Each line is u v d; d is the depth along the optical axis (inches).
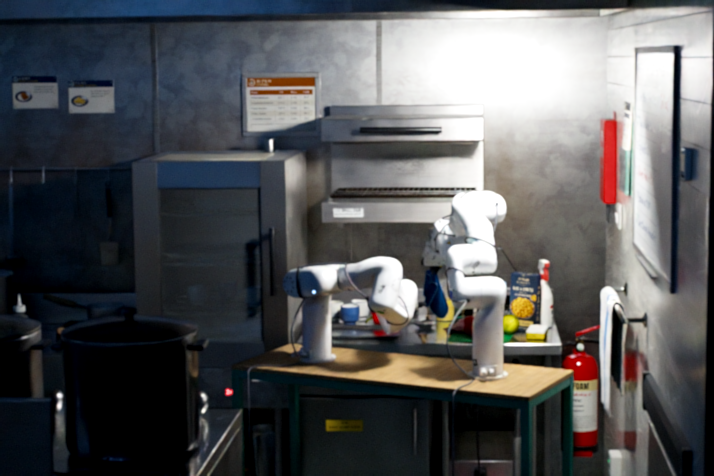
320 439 203.30
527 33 220.44
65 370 136.50
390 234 226.17
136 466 134.74
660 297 155.59
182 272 224.91
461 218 179.19
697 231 128.96
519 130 222.42
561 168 222.62
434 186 222.18
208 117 226.23
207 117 226.24
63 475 131.97
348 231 225.79
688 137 134.42
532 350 199.14
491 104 222.27
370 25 222.29
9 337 136.25
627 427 190.89
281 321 201.60
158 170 200.34
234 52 224.58
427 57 222.18
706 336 123.65
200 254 207.84
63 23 219.82
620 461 198.01
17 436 130.02
